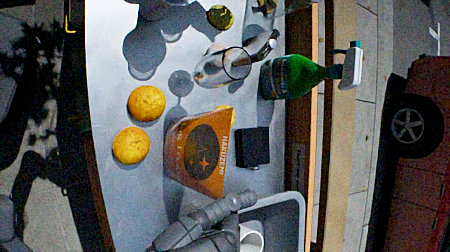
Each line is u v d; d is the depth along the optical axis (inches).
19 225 37.98
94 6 12.90
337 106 26.99
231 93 22.74
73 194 43.34
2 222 3.17
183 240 6.38
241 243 28.67
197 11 17.66
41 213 40.27
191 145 17.41
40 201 39.53
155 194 21.71
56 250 44.09
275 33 19.06
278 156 28.94
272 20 22.11
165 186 22.05
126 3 14.16
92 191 42.86
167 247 6.19
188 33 18.11
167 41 17.41
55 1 27.64
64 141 39.10
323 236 33.54
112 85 16.32
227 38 20.30
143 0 14.00
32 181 37.49
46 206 40.55
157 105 17.90
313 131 26.14
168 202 22.73
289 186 30.85
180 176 19.08
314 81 20.18
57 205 41.94
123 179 19.51
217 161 16.18
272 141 27.70
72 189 42.93
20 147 34.18
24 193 37.11
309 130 26.07
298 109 26.26
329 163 29.50
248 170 27.06
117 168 18.90
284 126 28.00
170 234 6.36
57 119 36.89
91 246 48.73
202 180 17.34
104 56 15.05
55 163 39.33
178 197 23.19
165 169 21.21
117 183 19.30
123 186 19.70
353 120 29.54
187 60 19.07
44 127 35.87
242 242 28.65
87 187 44.72
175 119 19.75
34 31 27.95
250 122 25.17
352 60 16.88
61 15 29.56
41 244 41.77
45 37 29.64
